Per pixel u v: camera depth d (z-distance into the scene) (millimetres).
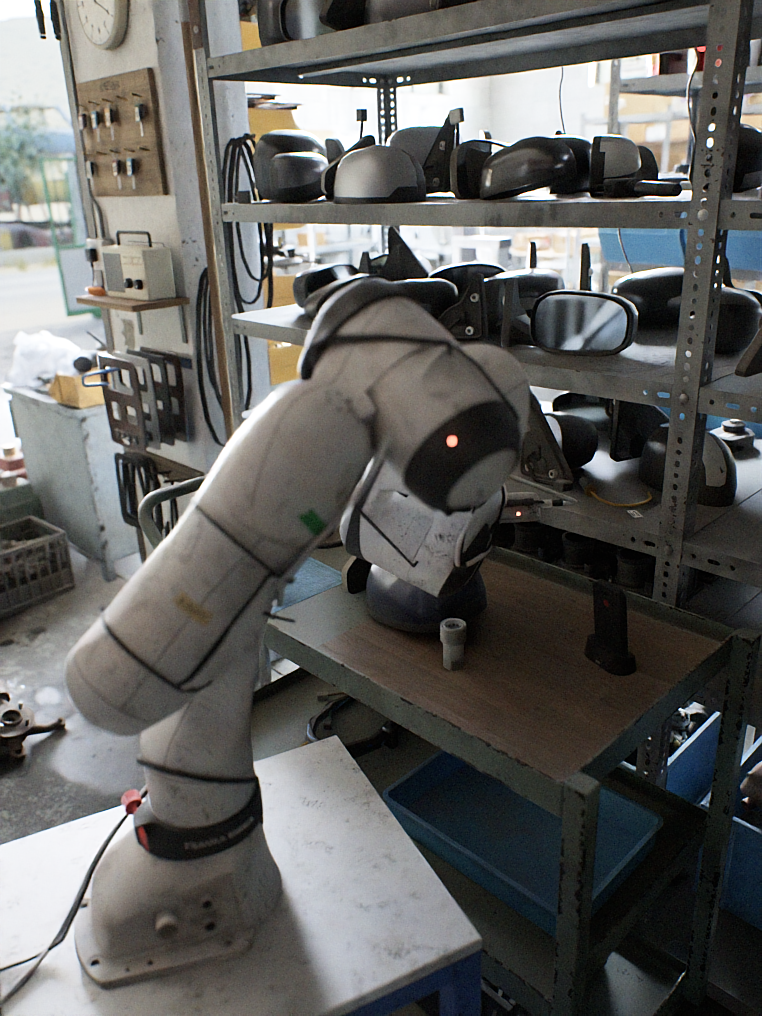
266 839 926
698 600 1624
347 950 850
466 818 1386
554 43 1762
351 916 888
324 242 7952
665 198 1260
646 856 1291
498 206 1379
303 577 1489
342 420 636
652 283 1650
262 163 1920
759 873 1586
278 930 875
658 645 1234
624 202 1221
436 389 641
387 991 818
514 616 1331
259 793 878
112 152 2252
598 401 1884
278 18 1784
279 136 1913
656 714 1065
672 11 1359
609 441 1820
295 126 2420
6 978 834
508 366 748
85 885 872
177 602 699
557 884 1251
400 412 646
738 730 1232
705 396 1217
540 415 1552
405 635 1289
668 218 1181
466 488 645
